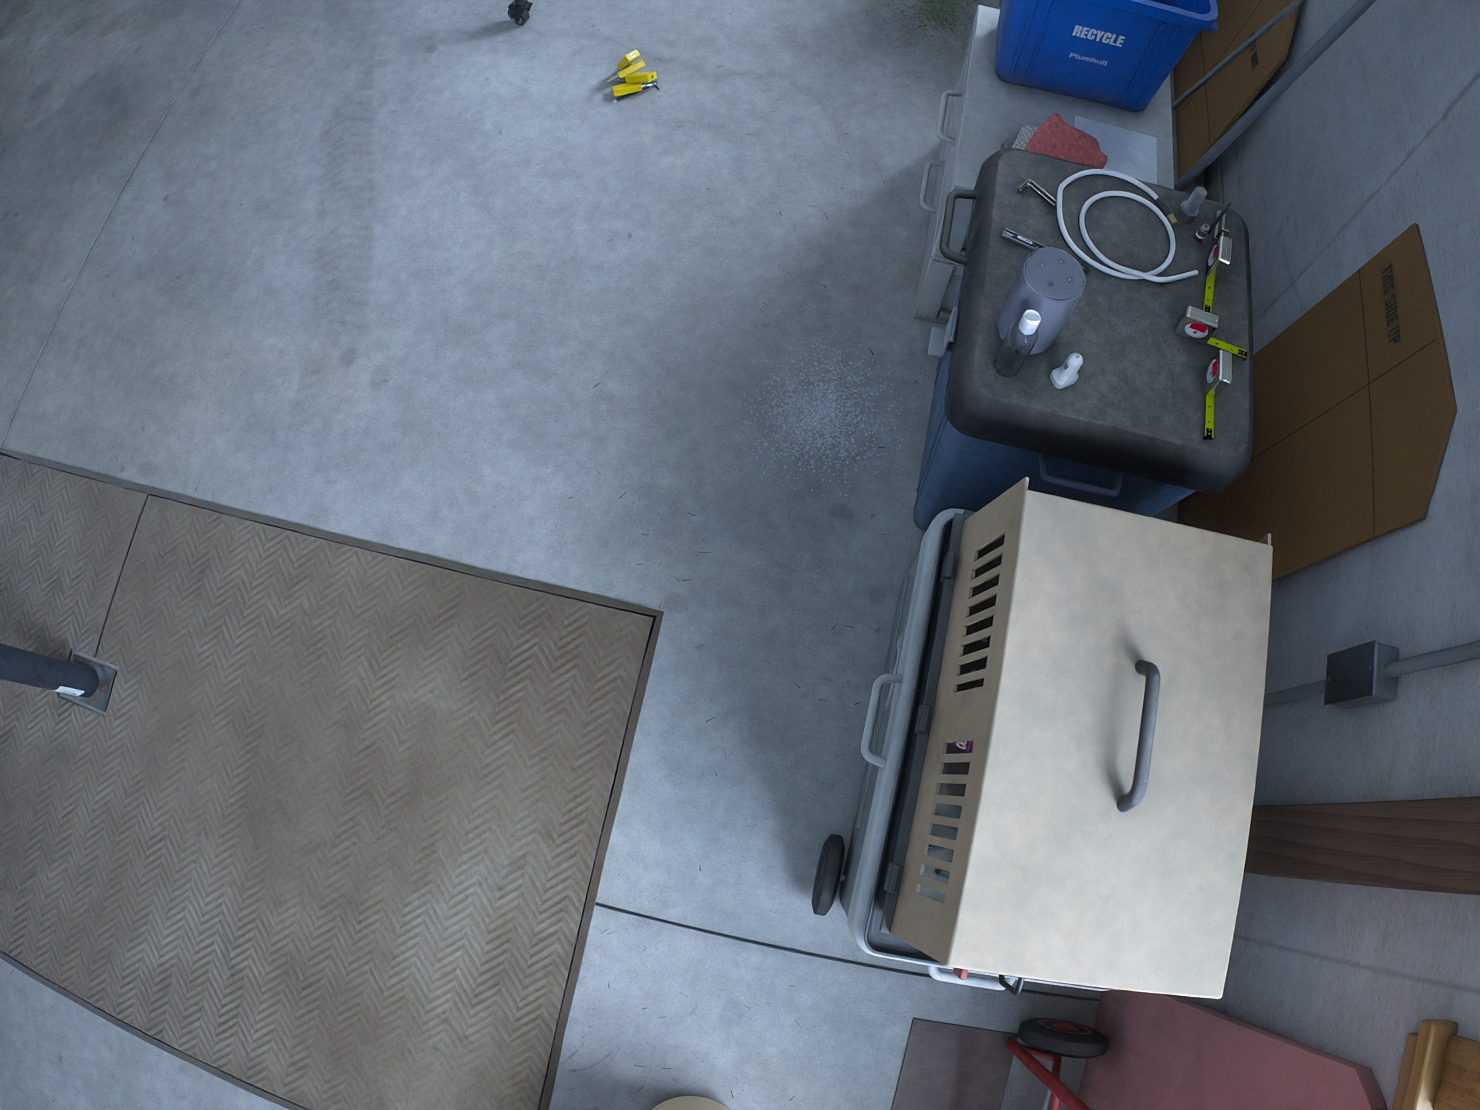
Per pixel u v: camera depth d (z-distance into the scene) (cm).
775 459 183.5
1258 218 170.6
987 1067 149.4
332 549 178.8
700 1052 152.0
